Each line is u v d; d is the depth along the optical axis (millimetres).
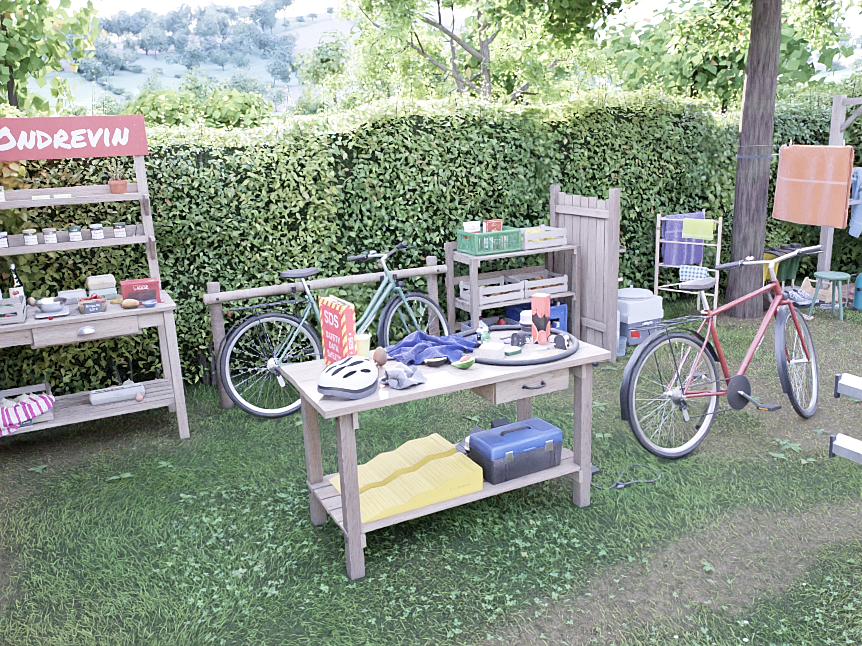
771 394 4768
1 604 2885
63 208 4832
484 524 3339
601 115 6573
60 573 3081
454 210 5800
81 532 3396
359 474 3318
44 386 4460
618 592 2811
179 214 5029
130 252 4894
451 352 3269
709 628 2590
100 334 4100
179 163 4835
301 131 5359
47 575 3070
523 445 3280
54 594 2937
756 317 6675
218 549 3186
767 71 6142
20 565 3152
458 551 3131
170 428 4608
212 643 2613
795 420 4360
